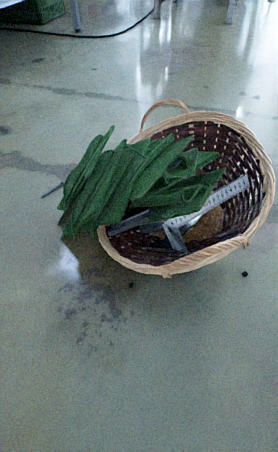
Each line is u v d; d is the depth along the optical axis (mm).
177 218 508
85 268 562
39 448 370
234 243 374
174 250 519
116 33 1690
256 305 504
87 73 1279
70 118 989
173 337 467
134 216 546
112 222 500
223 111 1012
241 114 995
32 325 483
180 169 507
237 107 1033
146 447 370
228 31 1729
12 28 1794
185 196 501
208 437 376
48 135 912
